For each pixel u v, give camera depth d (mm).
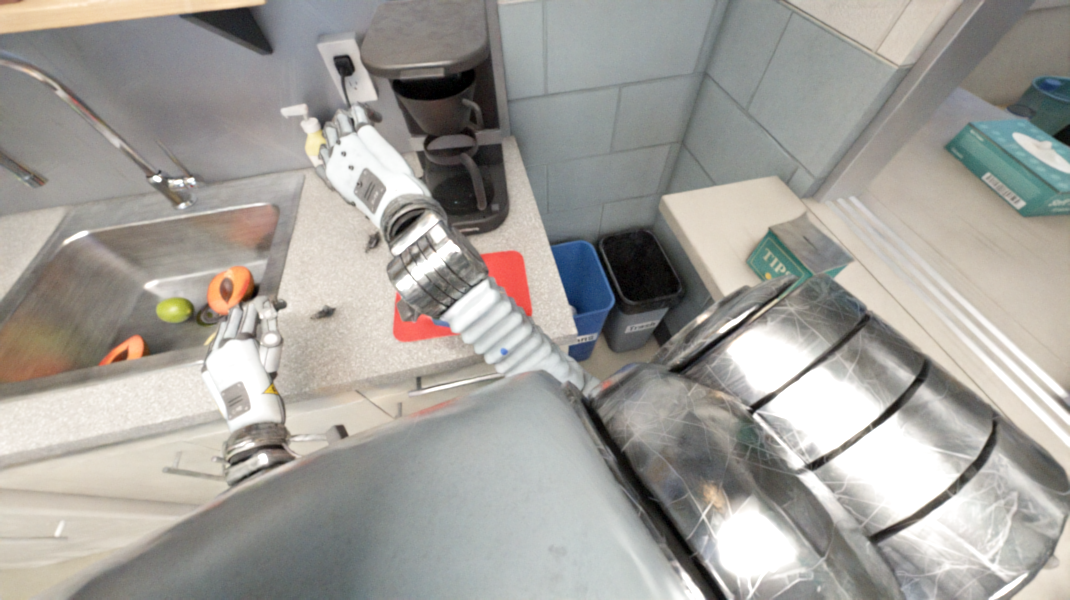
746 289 143
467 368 738
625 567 55
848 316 111
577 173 1122
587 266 1410
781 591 71
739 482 81
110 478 801
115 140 707
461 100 563
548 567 51
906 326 562
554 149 1034
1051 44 1108
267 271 721
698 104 994
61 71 664
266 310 482
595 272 1324
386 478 57
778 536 75
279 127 822
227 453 414
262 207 848
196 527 54
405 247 336
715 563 74
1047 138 719
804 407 101
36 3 456
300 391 579
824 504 84
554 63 845
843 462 95
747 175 866
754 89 794
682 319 1333
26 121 713
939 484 89
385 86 800
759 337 109
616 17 795
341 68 688
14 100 683
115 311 857
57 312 751
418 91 625
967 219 685
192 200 843
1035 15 1013
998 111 884
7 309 689
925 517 88
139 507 964
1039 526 84
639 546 62
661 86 948
